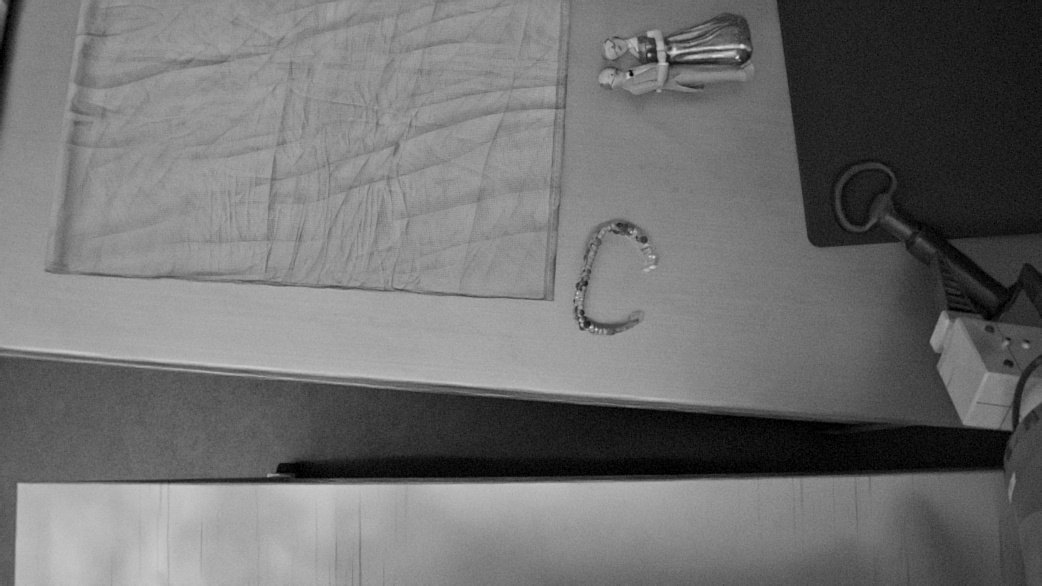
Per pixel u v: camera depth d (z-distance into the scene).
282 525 0.709
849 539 0.707
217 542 0.707
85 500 0.712
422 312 0.728
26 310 0.728
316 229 0.733
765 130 0.748
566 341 0.725
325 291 0.730
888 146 0.742
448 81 0.749
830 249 0.734
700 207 0.739
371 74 0.750
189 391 1.579
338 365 0.722
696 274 0.732
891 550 0.706
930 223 0.733
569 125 0.748
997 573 0.703
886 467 1.560
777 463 1.562
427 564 0.705
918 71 0.751
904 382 0.720
